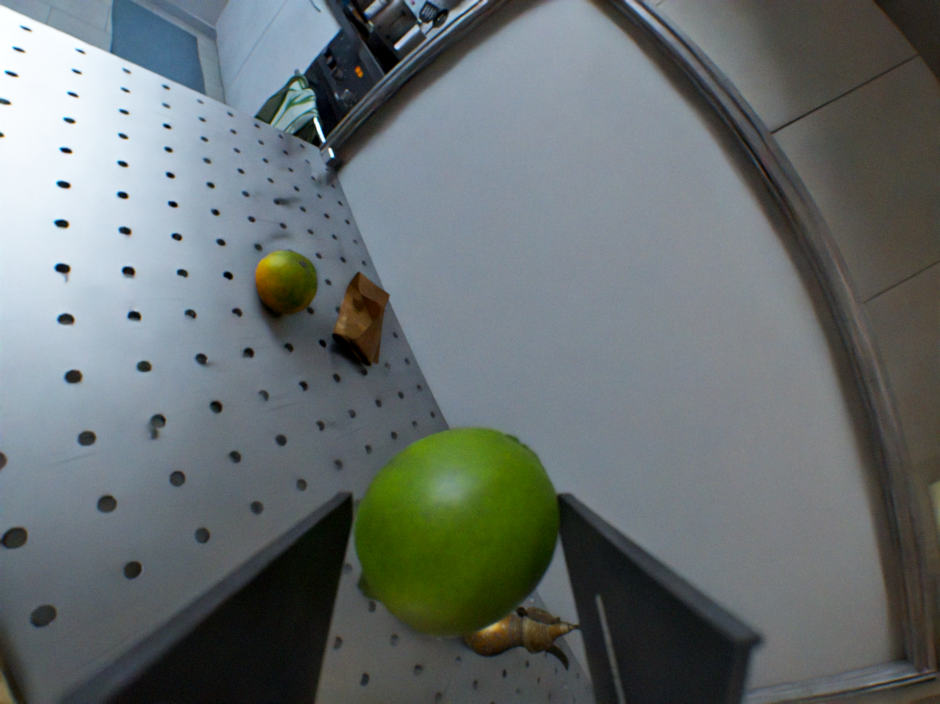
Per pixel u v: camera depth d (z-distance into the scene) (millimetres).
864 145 451
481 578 62
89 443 142
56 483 112
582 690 447
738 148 303
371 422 395
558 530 83
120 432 158
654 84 332
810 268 287
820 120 489
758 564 341
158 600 132
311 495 277
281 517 240
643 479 411
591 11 342
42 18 471
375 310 442
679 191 347
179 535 164
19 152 127
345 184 575
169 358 211
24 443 104
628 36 330
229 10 1116
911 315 455
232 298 290
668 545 401
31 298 127
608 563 56
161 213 239
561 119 395
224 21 1142
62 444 123
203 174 300
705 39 567
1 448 93
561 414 453
